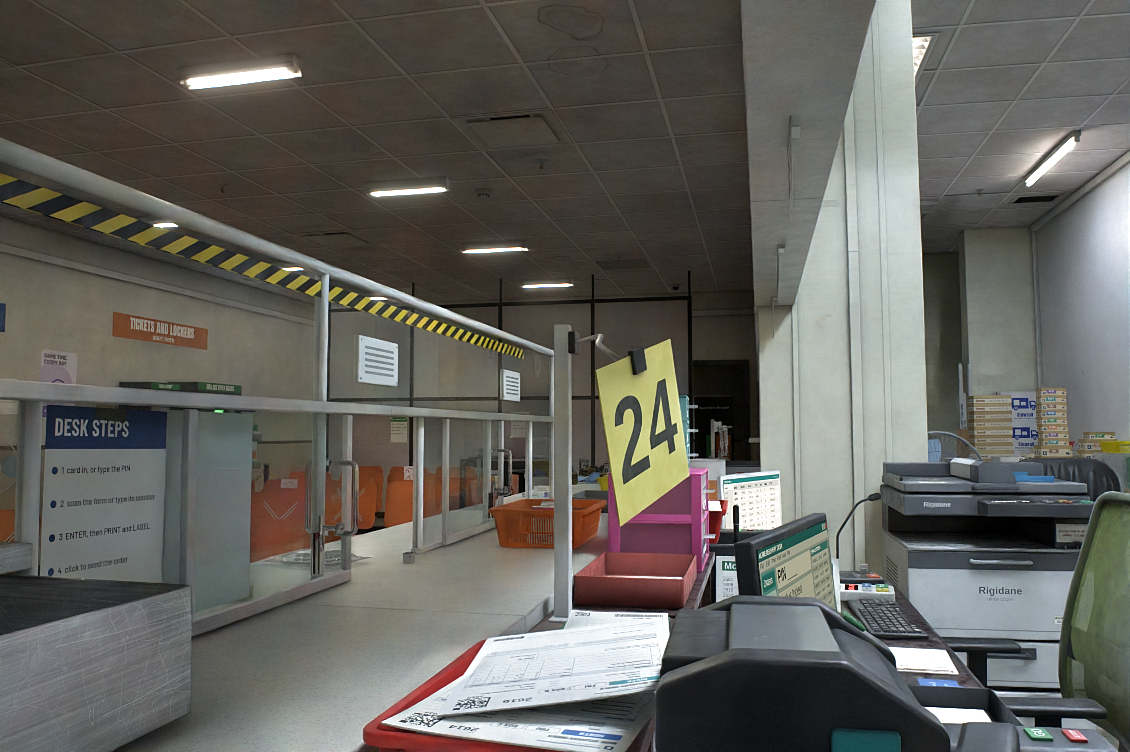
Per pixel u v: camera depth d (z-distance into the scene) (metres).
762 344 3.745
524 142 5.287
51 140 5.190
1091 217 7.470
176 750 0.709
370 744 0.673
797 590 1.146
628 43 3.956
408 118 4.909
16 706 0.595
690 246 8.373
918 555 2.879
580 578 1.475
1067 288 8.114
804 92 1.372
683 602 1.439
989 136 6.302
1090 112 5.791
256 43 3.924
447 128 5.078
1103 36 4.647
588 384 9.797
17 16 3.604
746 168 5.866
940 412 10.362
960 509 2.887
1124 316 6.827
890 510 3.326
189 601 0.788
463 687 0.778
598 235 7.898
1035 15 4.427
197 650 1.039
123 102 4.607
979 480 2.895
